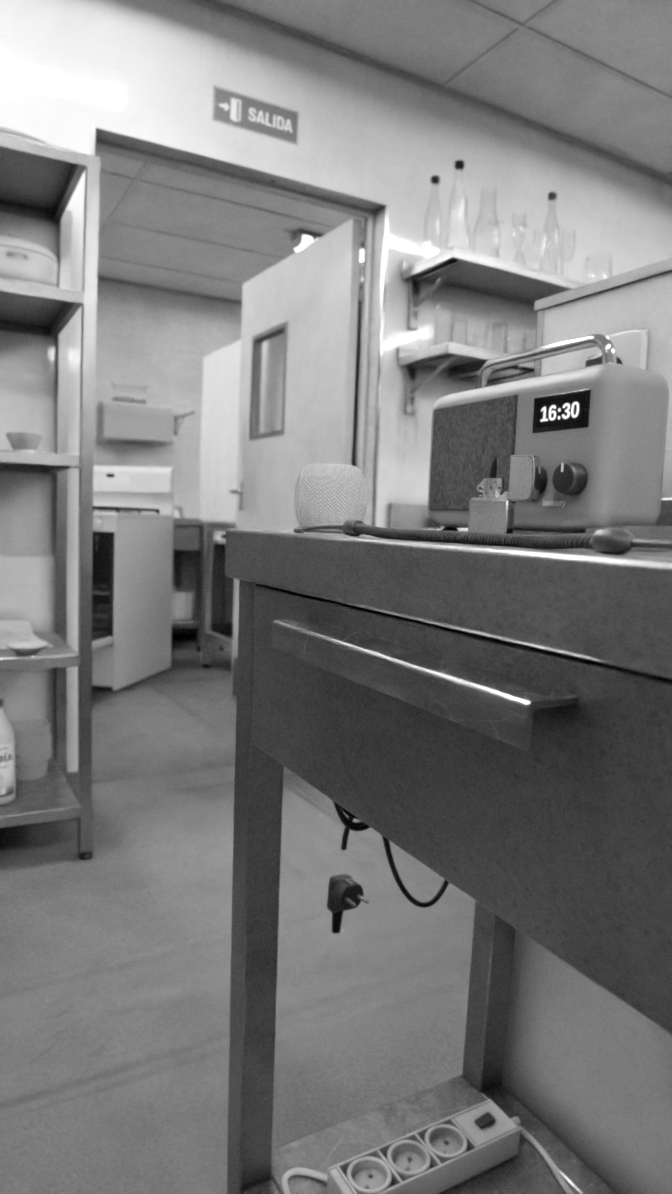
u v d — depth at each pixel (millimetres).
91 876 1886
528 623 392
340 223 4056
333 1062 1261
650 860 340
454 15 2309
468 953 1611
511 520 640
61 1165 1021
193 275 5037
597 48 2433
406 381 2772
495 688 389
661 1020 334
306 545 614
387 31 2405
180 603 5136
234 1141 823
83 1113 1119
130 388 5312
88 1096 1155
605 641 347
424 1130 865
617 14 2255
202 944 1605
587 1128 888
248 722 761
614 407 616
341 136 2555
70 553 2281
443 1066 1260
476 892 450
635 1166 825
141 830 2182
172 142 2287
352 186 2596
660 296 788
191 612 5182
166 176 3546
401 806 520
